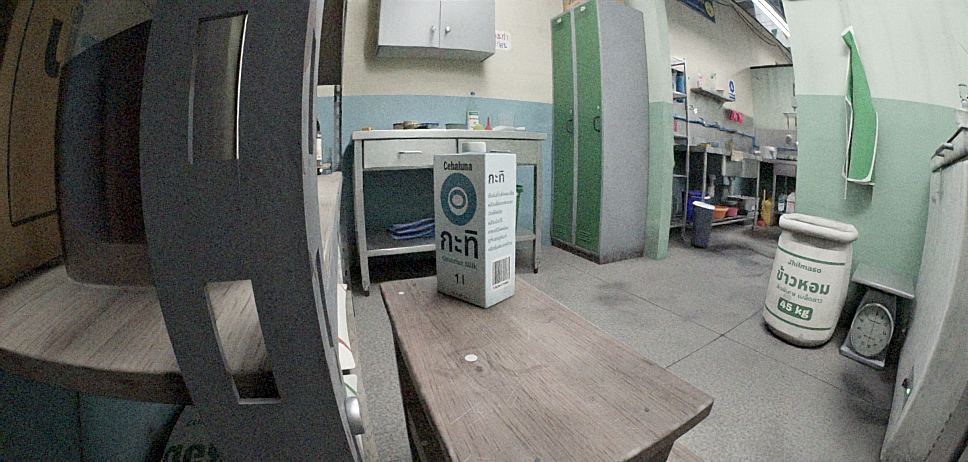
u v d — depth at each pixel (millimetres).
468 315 417
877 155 815
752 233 3123
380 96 2130
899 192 712
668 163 2218
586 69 2176
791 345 1014
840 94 956
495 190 421
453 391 270
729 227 3460
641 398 245
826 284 888
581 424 224
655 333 1313
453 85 2306
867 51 730
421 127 1762
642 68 2166
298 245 58
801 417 627
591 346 336
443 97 2295
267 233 56
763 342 1092
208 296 53
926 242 516
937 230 367
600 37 1994
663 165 2199
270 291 57
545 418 234
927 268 442
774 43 4236
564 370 297
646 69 2182
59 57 77
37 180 77
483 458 195
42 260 82
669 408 227
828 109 1044
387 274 2104
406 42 1903
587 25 2086
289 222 57
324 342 66
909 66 512
